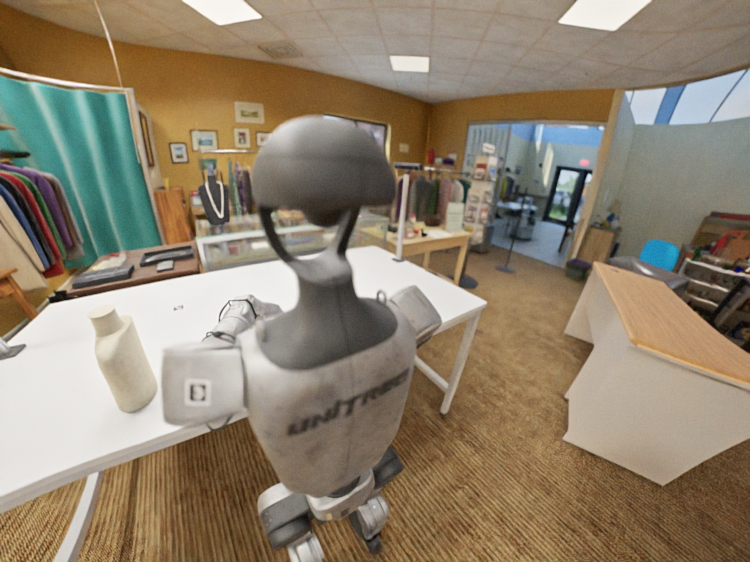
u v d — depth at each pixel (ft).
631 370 3.035
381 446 1.158
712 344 2.790
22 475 1.080
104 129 6.498
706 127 9.954
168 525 2.593
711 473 3.251
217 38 8.180
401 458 3.806
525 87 11.494
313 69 12.167
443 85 13.401
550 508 3.022
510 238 18.701
